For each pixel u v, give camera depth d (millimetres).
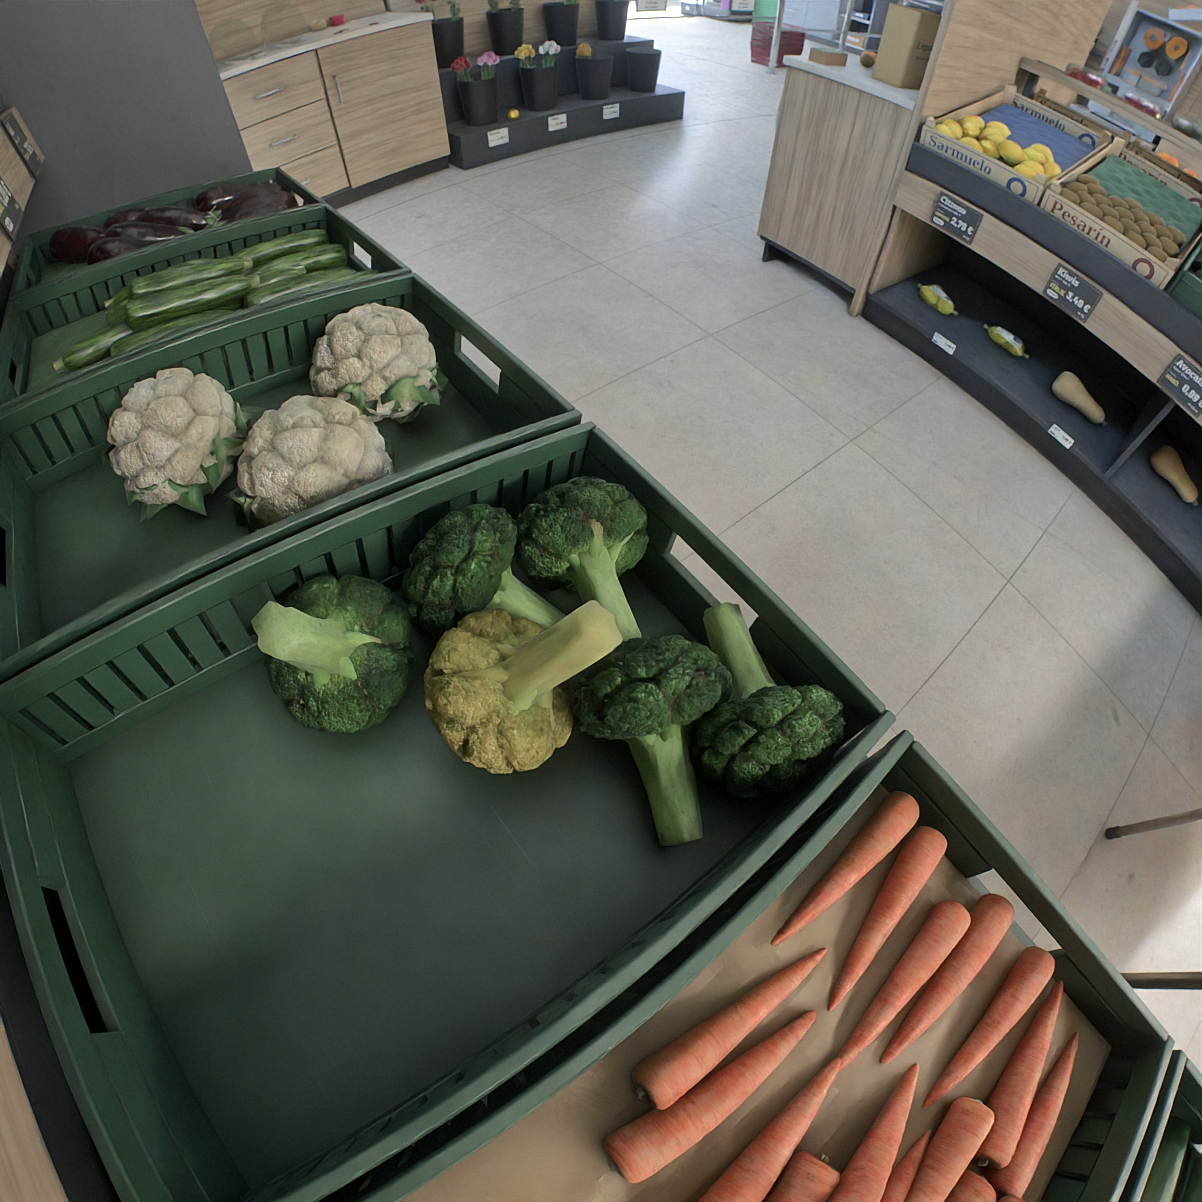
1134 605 1335
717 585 1342
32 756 311
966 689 1220
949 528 1439
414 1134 214
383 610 445
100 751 384
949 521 1450
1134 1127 240
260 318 603
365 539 467
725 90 3496
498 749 403
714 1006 327
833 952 360
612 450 548
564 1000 327
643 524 531
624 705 400
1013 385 1585
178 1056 273
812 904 368
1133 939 911
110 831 351
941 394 1707
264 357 647
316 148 2015
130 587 480
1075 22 1164
